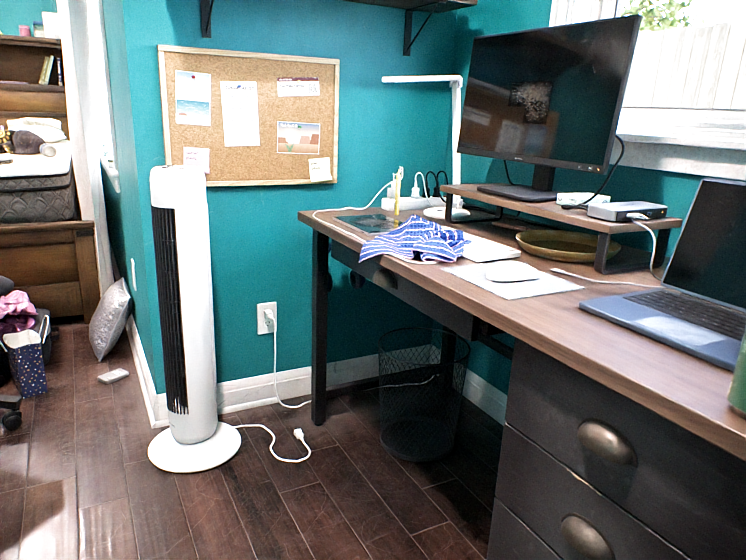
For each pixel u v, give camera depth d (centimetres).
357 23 182.2
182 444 171.6
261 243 188.7
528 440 93.9
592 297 101.9
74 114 239.0
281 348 203.8
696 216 101.2
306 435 186.7
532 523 95.2
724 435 60.8
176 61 159.9
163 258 152.4
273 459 173.4
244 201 181.9
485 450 182.5
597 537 81.6
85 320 269.3
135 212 184.3
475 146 157.1
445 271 114.5
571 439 85.1
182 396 168.7
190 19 159.5
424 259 121.6
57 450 173.5
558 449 87.8
